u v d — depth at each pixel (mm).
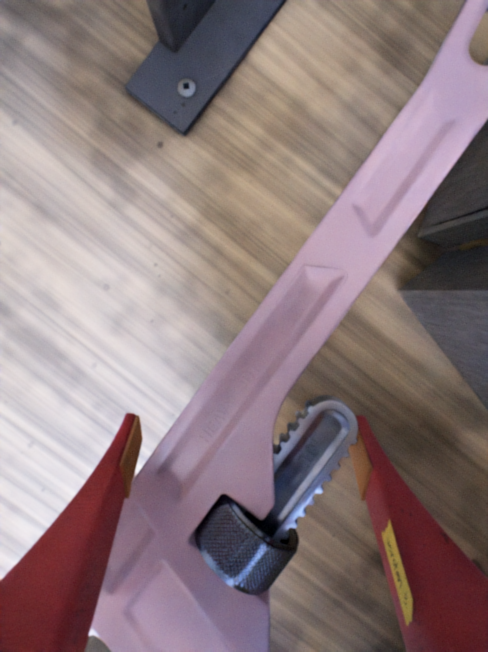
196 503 127
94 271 239
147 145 235
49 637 81
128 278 239
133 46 231
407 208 127
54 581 89
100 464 118
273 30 230
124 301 240
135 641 128
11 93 233
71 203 237
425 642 85
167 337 241
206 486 127
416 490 247
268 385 127
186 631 128
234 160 235
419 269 238
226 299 240
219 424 130
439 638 82
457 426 244
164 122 234
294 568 250
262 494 126
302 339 127
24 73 232
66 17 230
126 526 132
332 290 128
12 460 246
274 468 129
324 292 129
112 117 234
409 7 229
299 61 231
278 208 236
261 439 126
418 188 127
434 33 230
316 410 129
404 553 98
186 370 243
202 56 227
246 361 130
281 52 231
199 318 241
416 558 96
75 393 244
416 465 246
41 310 241
